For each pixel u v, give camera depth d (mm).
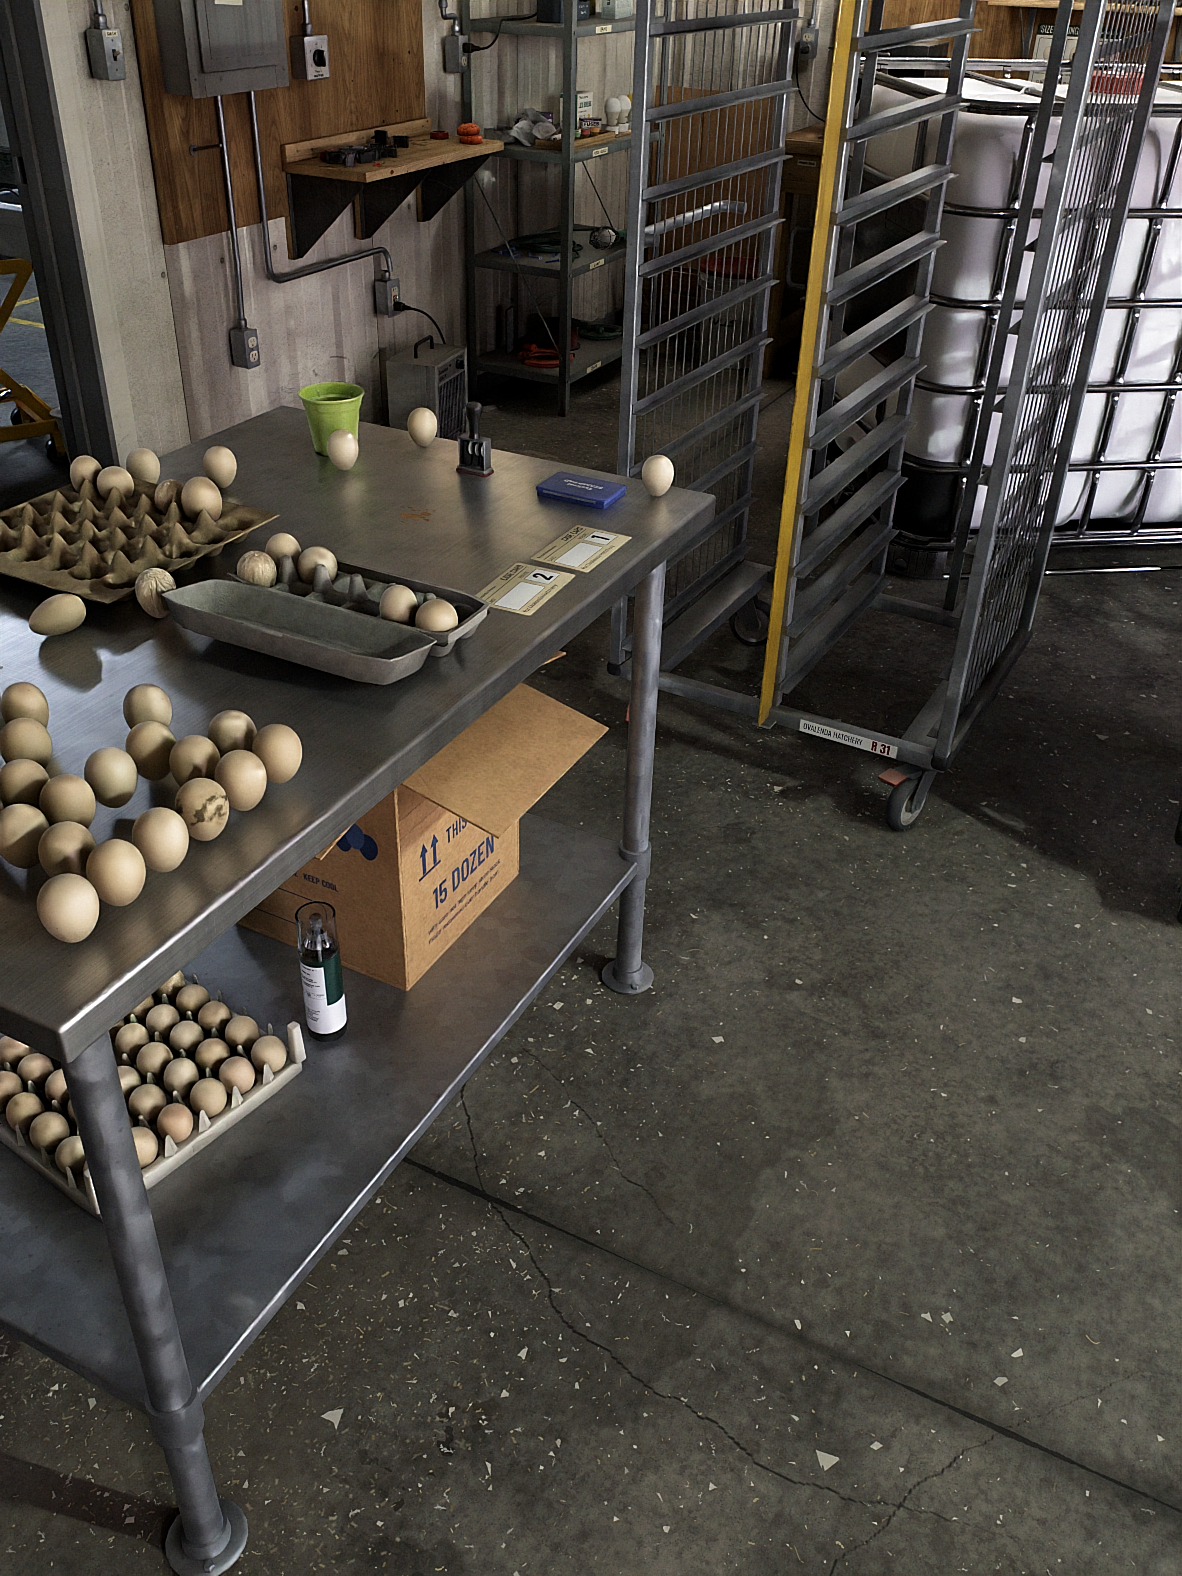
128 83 3199
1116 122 2300
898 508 3679
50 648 1413
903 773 2567
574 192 5241
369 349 4334
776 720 2680
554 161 4343
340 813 1193
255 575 1478
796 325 5370
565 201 4390
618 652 2797
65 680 1357
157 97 3245
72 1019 952
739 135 5321
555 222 5137
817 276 2206
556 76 4857
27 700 1218
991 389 2796
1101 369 3430
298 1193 1559
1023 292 3287
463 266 4692
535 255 4700
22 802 1112
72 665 1383
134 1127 1563
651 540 1696
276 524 1708
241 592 1472
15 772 1108
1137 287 3314
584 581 1587
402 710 1323
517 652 1433
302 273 3861
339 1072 1721
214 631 1388
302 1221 1526
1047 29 4709
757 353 2994
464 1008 1827
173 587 1457
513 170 4809
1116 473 3611
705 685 2750
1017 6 4491
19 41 2954
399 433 2012
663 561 1726
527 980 1878
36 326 5597
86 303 3236
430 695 1350
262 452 1928
